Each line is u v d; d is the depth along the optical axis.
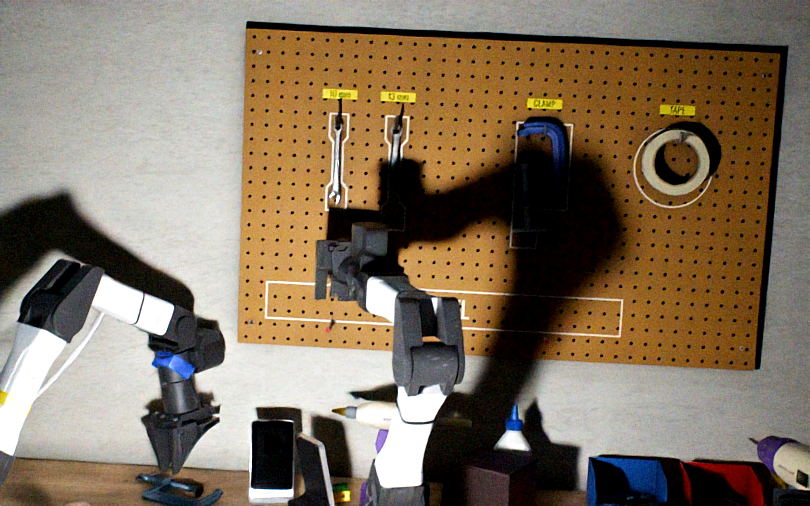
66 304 2.356
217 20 2.646
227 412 2.759
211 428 2.765
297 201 2.667
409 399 2.151
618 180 2.633
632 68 2.601
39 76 2.677
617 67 2.602
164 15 2.649
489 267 2.669
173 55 2.659
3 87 2.683
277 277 2.690
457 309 2.154
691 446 2.727
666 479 2.573
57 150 2.696
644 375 2.710
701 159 2.585
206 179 2.692
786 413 2.708
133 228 2.712
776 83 2.593
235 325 2.732
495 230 2.658
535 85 2.614
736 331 2.666
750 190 2.625
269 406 2.753
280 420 2.600
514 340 2.688
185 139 2.682
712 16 2.603
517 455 2.554
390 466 2.245
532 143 2.630
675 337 2.673
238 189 2.692
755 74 2.593
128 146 2.689
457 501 2.506
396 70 2.621
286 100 2.639
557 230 2.652
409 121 2.635
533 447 2.741
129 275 2.727
